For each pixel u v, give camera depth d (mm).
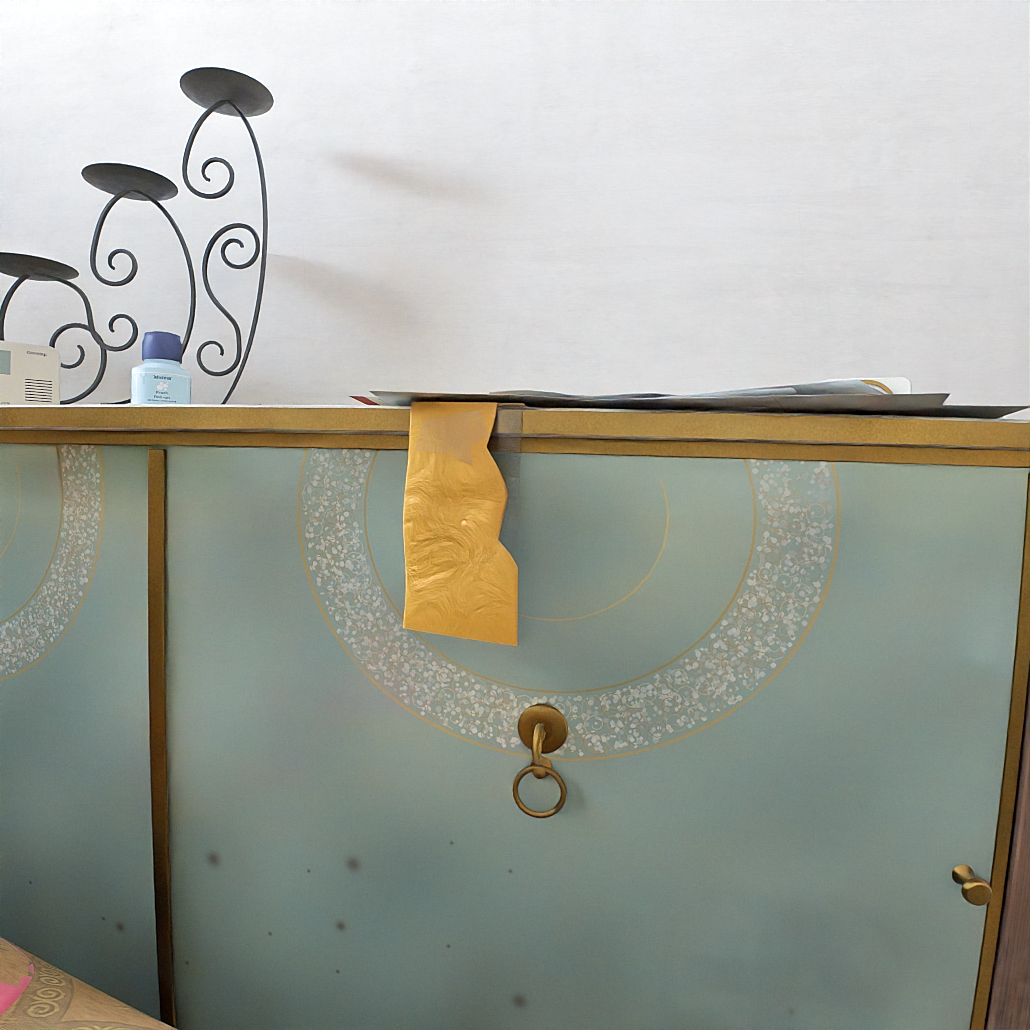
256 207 943
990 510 455
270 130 934
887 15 782
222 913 580
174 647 576
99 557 604
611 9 842
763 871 494
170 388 680
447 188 891
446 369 903
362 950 557
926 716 468
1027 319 771
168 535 572
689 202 836
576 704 514
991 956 464
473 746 530
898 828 475
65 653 616
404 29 892
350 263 921
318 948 564
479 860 534
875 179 795
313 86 919
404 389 914
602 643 508
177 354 694
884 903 478
